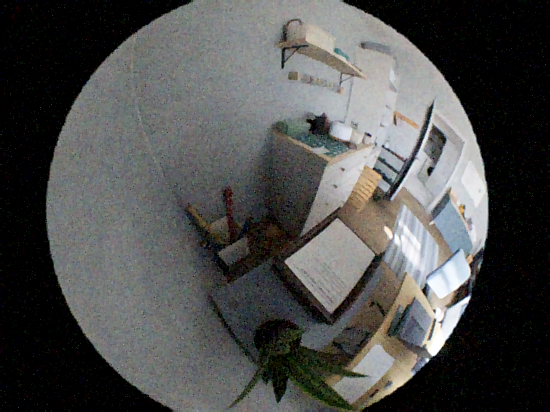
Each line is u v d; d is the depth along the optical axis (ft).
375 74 1.706
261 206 4.450
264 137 2.757
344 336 1.446
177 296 0.703
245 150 2.721
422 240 3.854
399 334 0.580
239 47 1.044
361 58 1.584
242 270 3.649
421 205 5.602
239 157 2.755
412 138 3.322
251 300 1.288
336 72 2.154
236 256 3.573
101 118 0.219
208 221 3.429
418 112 2.201
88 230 0.180
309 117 3.007
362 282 1.050
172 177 2.093
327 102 2.898
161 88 0.973
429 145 6.247
